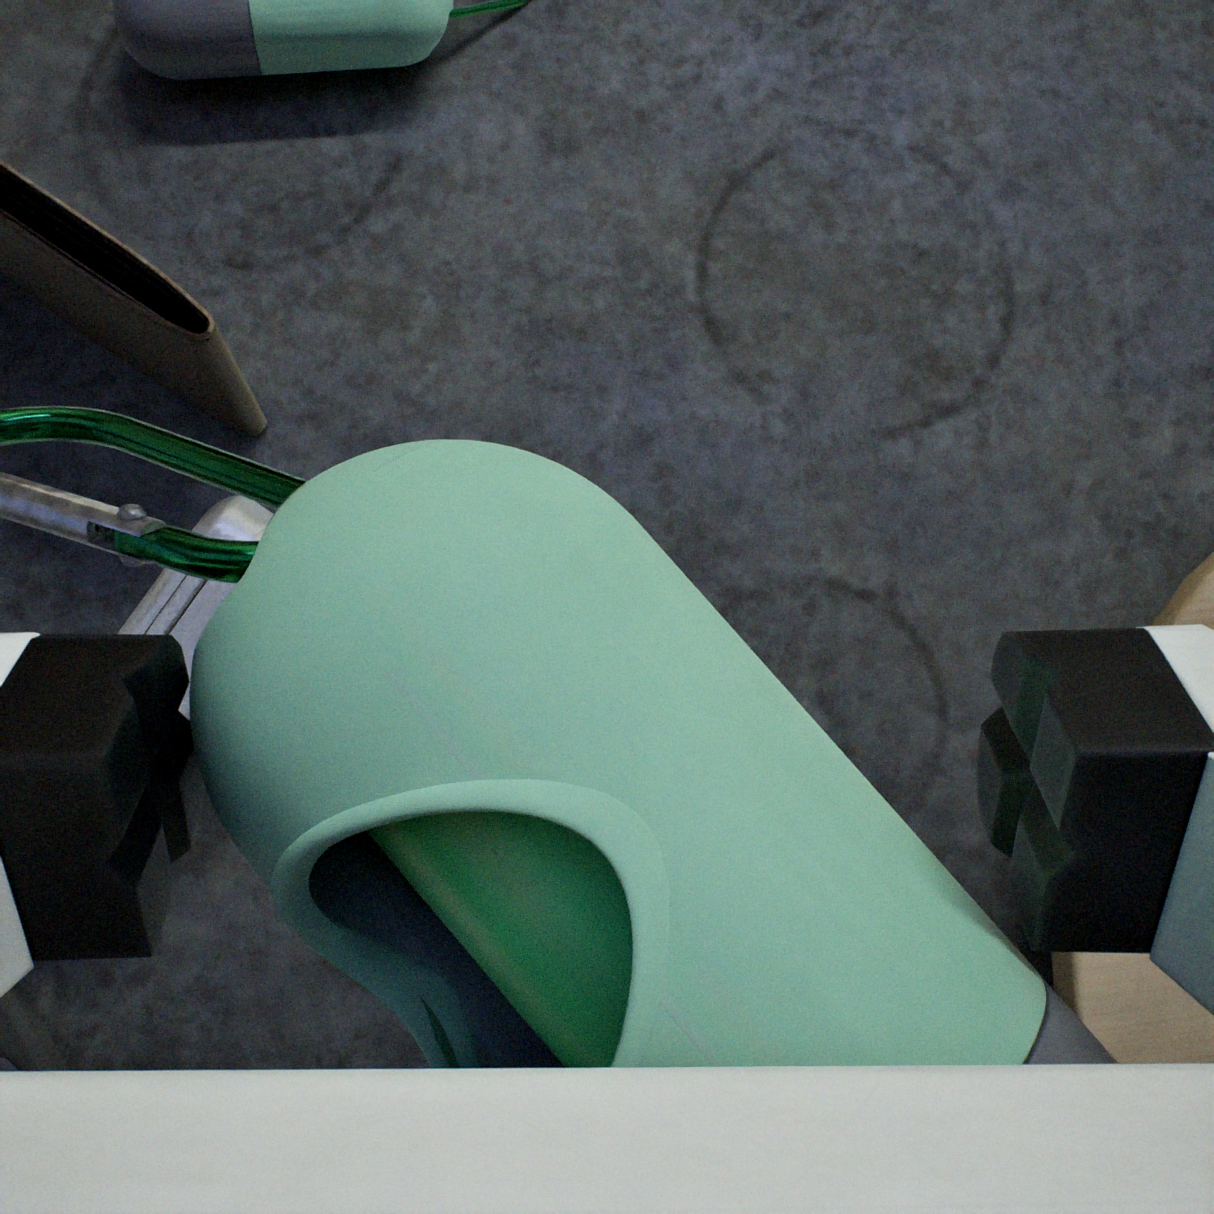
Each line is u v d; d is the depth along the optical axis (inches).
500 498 3.68
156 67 16.99
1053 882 3.58
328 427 17.34
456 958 4.46
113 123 17.67
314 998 16.28
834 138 18.62
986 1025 3.41
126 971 16.12
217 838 16.45
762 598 17.55
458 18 17.79
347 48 17.05
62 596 16.70
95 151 17.59
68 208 13.49
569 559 3.63
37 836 3.48
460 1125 2.03
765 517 17.72
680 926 3.29
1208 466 18.42
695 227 18.23
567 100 18.33
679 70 18.55
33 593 16.68
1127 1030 15.11
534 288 17.88
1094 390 18.43
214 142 17.76
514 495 3.71
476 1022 4.33
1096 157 18.96
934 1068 2.17
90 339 17.22
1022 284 18.56
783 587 17.60
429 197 17.93
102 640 3.81
